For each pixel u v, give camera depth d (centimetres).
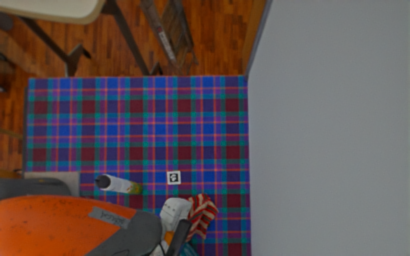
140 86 61.7
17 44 143.2
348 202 18.2
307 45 25.1
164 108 61.4
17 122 140.6
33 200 11.6
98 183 38.9
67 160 60.7
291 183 30.4
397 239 13.5
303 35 26.1
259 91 48.1
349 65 17.8
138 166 60.6
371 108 15.5
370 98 15.6
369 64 15.6
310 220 24.9
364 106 16.2
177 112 61.4
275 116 37.2
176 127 61.1
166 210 29.9
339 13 19.1
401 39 13.1
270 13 39.3
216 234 59.7
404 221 13.0
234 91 61.6
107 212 16.2
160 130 61.1
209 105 61.4
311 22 24.1
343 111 18.7
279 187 35.5
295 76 28.6
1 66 142.5
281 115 34.2
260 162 48.0
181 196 60.2
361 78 16.5
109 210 16.7
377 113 15.0
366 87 16.0
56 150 60.9
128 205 60.1
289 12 30.4
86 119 61.3
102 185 39.5
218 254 59.4
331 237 20.7
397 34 13.3
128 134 61.1
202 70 142.1
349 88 17.9
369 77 15.7
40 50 143.0
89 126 61.2
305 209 26.2
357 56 16.9
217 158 60.7
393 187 13.7
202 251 59.4
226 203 60.1
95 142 61.0
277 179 36.5
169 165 60.6
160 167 60.6
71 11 63.4
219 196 60.2
